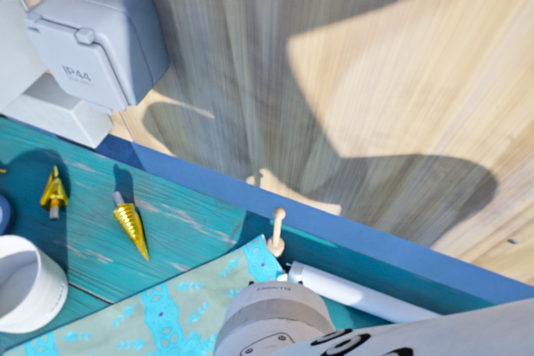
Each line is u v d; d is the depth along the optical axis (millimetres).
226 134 357
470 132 238
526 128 219
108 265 421
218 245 436
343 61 232
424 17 189
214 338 379
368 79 236
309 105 278
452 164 269
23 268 414
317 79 253
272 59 254
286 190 402
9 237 364
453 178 280
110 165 498
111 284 409
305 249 435
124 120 418
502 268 358
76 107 370
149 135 424
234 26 243
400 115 250
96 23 225
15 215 455
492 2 170
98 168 495
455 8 179
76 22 226
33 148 512
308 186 376
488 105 216
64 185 479
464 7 177
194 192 476
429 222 343
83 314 392
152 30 261
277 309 192
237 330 184
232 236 443
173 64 301
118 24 230
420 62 211
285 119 302
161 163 1558
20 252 393
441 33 192
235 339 176
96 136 413
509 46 184
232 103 313
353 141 291
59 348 371
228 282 411
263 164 376
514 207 280
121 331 381
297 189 391
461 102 222
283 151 342
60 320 388
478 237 331
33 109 396
